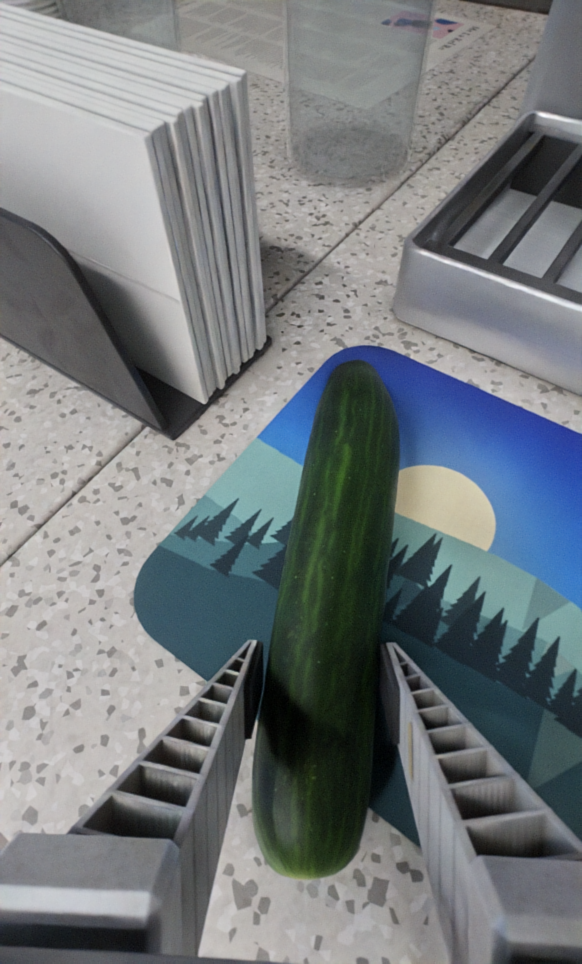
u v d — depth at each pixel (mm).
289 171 384
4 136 199
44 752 182
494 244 317
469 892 73
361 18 539
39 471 247
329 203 360
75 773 178
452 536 220
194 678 194
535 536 219
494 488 232
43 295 221
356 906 157
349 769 147
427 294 267
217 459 247
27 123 185
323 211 355
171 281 201
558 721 181
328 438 203
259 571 215
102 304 247
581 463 237
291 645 162
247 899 159
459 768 106
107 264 219
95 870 71
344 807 142
